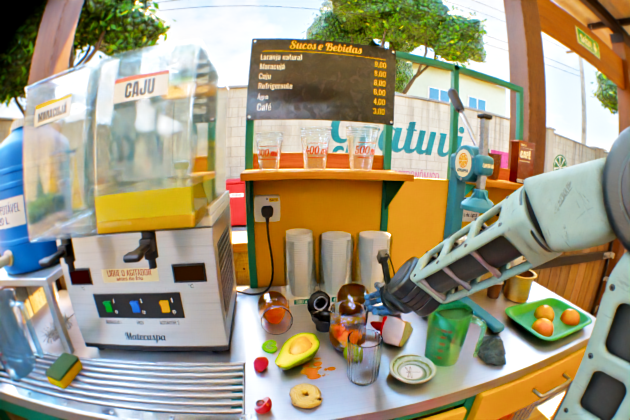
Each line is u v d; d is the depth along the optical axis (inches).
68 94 10.89
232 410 18.35
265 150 28.93
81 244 17.67
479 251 13.81
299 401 19.34
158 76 12.94
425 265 18.13
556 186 9.07
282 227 37.13
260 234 36.63
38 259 17.27
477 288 15.29
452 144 39.41
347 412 19.34
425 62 34.76
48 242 18.32
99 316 19.60
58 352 18.49
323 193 37.22
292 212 36.91
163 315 21.42
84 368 18.08
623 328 6.91
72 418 13.21
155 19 110.95
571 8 55.65
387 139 36.89
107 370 18.90
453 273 15.79
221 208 25.22
